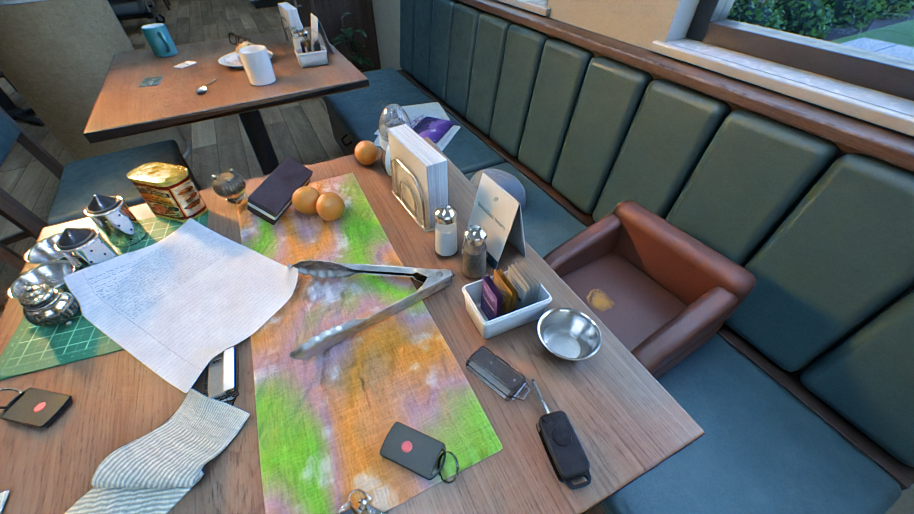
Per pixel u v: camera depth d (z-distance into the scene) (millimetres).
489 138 1548
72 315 506
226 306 531
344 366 459
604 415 412
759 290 763
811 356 717
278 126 2638
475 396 429
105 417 421
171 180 612
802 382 739
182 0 5999
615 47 938
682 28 884
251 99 1076
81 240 525
